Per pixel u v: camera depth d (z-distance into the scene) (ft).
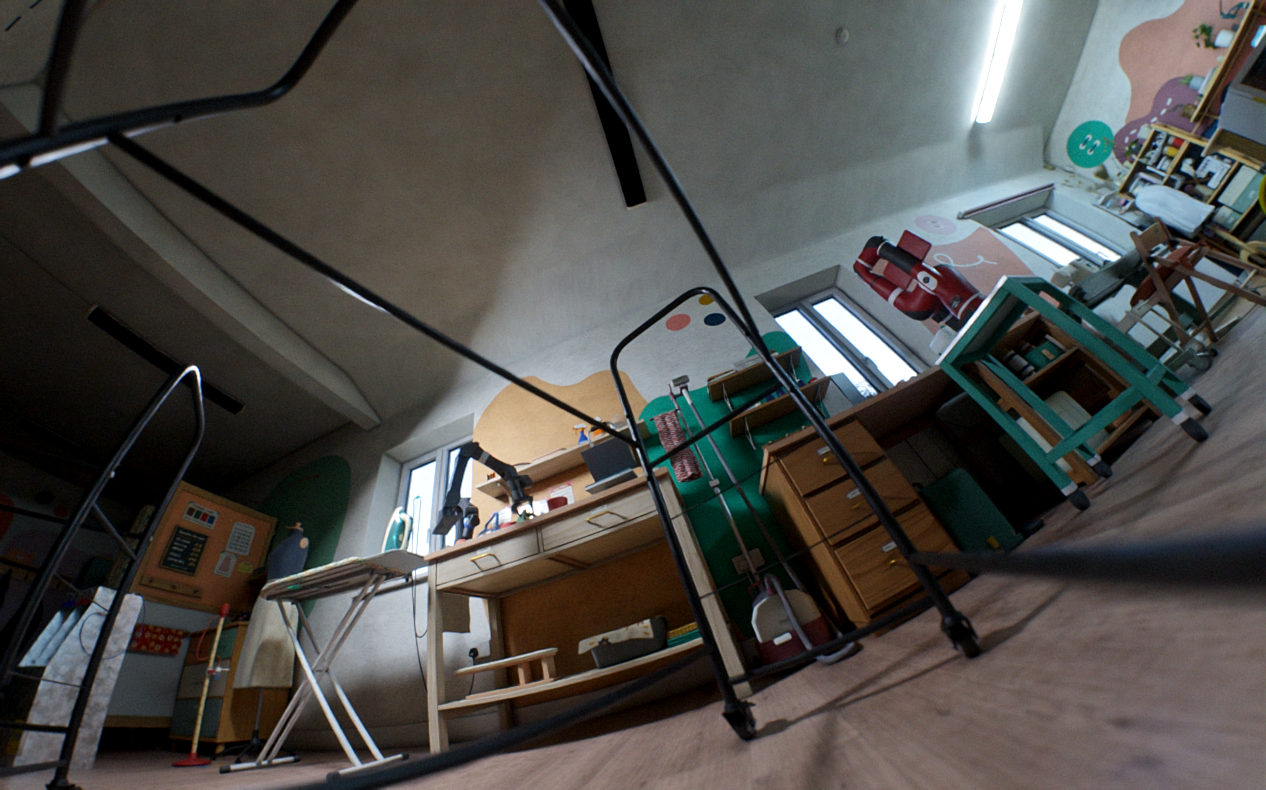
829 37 6.075
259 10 2.981
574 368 8.865
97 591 2.314
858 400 6.557
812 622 3.237
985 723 0.815
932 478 4.952
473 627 5.304
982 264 7.525
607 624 4.939
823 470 3.817
